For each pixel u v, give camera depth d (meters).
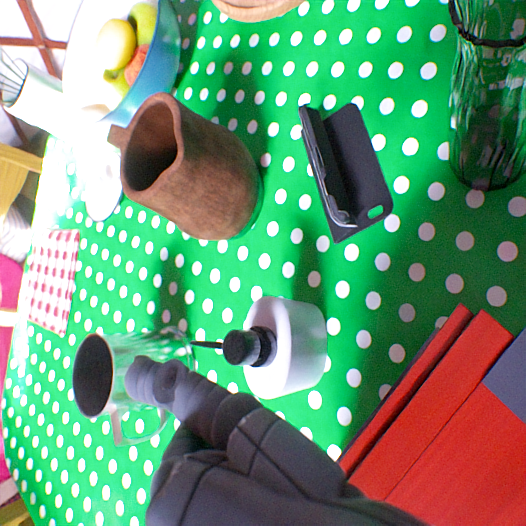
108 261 0.670
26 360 0.773
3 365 1.551
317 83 0.487
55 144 0.828
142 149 0.433
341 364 0.422
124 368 0.431
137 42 0.591
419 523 0.075
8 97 0.676
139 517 0.551
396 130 0.423
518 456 0.159
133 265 0.632
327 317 0.438
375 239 0.420
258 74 0.542
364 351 0.410
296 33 0.516
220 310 0.522
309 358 0.383
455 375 0.175
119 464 0.588
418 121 0.412
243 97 0.552
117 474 0.587
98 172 0.709
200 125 0.391
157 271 0.599
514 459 0.160
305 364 0.375
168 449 0.111
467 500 0.166
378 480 0.187
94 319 0.669
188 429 0.123
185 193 0.386
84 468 0.631
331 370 0.427
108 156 0.692
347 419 0.410
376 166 0.428
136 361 0.134
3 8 1.770
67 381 0.688
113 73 0.616
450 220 0.381
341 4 0.484
